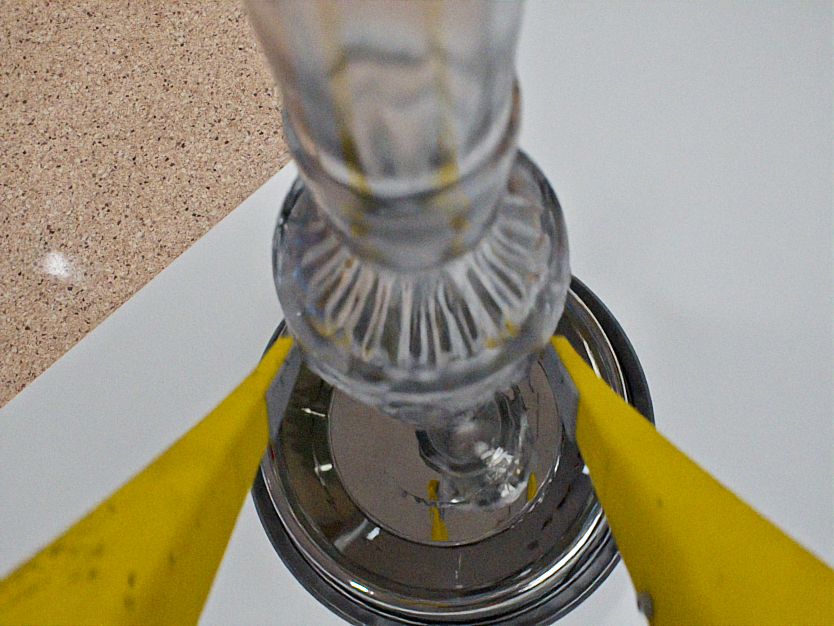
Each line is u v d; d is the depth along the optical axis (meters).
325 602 0.353
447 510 0.359
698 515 0.078
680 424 0.366
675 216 0.403
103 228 1.264
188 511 0.080
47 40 1.421
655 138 0.420
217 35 1.376
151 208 1.267
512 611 0.343
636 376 0.371
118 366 0.412
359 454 0.373
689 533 0.075
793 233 0.392
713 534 0.075
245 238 0.429
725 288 0.386
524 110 0.436
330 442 0.375
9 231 1.285
